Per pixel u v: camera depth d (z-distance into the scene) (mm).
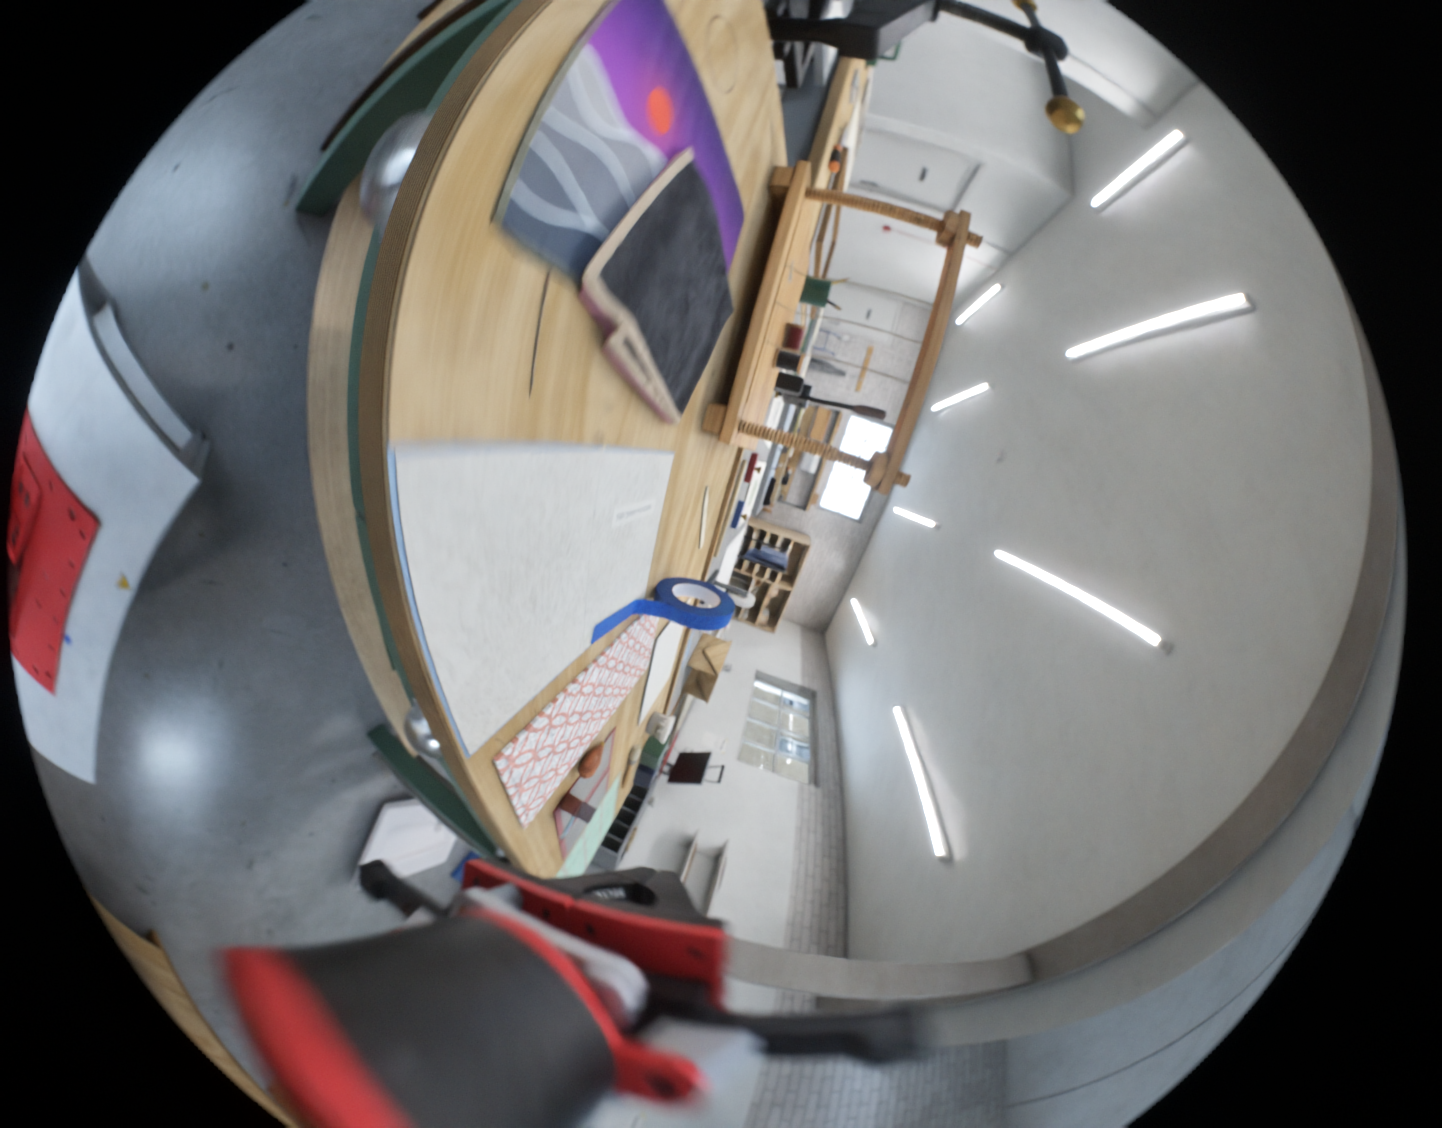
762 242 314
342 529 437
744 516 1012
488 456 123
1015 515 1859
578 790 406
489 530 140
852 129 471
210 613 213
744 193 209
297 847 334
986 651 1809
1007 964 369
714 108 100
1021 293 1779
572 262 109
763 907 1730
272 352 219
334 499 402
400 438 81
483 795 185
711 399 392
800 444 387
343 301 255
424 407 85
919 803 1776
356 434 130
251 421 235
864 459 371
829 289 567
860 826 2298
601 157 79
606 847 1845
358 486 146
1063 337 1312
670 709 1263
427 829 913
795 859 2156
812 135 360
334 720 550
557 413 156
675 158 109
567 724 301
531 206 74
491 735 185
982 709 1631
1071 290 1107
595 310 137
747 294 351
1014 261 1796
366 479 88
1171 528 601
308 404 288
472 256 70
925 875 1314
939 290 262
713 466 536
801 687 4634
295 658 434
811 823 2525
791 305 441
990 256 2035
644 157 97
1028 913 579
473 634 149
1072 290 1096
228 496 229
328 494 386
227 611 254
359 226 191
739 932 1526
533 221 79
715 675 1237
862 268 3476
